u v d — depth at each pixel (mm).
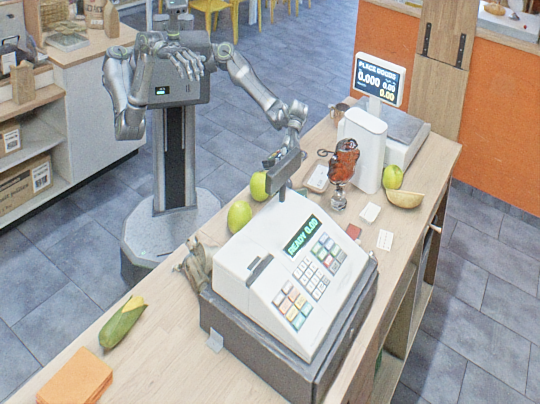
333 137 2223
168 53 1602
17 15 2759
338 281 1306
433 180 2026
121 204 2919
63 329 2168
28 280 2367
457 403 2111
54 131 2818
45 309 2243
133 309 1251
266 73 4824
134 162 3294
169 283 1396
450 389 2163
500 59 3174
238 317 1212
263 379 1180
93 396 1074
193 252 1413
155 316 1297
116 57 2027
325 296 1254
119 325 1206
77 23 3193
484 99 3282
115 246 2627
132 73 2020
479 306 2597
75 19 3249
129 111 1709
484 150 3350
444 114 3396
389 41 3588
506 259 2941
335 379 1210
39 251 2530
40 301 2275
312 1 7269
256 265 1235
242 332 1190
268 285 1209
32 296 2293
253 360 1187
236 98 4285
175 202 2558
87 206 2866
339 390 1186
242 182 3258
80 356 1137
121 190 3029
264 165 1837
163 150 2446
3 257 2467
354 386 1303
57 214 2778
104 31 3134
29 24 2790
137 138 1768
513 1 5039
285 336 1152
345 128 1910
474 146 3384
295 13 6649
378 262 1527
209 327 1262
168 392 1128
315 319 1192
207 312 1254
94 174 3074
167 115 2406
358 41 3733
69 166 2837
